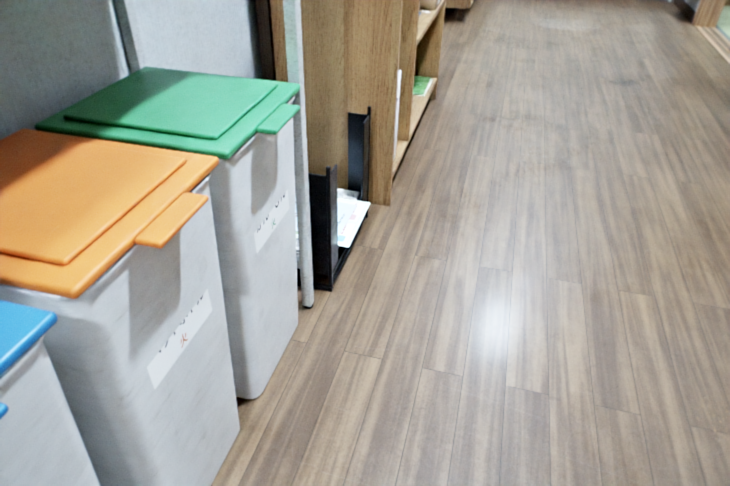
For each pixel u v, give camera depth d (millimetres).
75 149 611
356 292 1162
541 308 1132
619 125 1915
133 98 738
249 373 885
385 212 1424
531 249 1302
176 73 824
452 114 1972
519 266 1247
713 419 916
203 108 715
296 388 951
